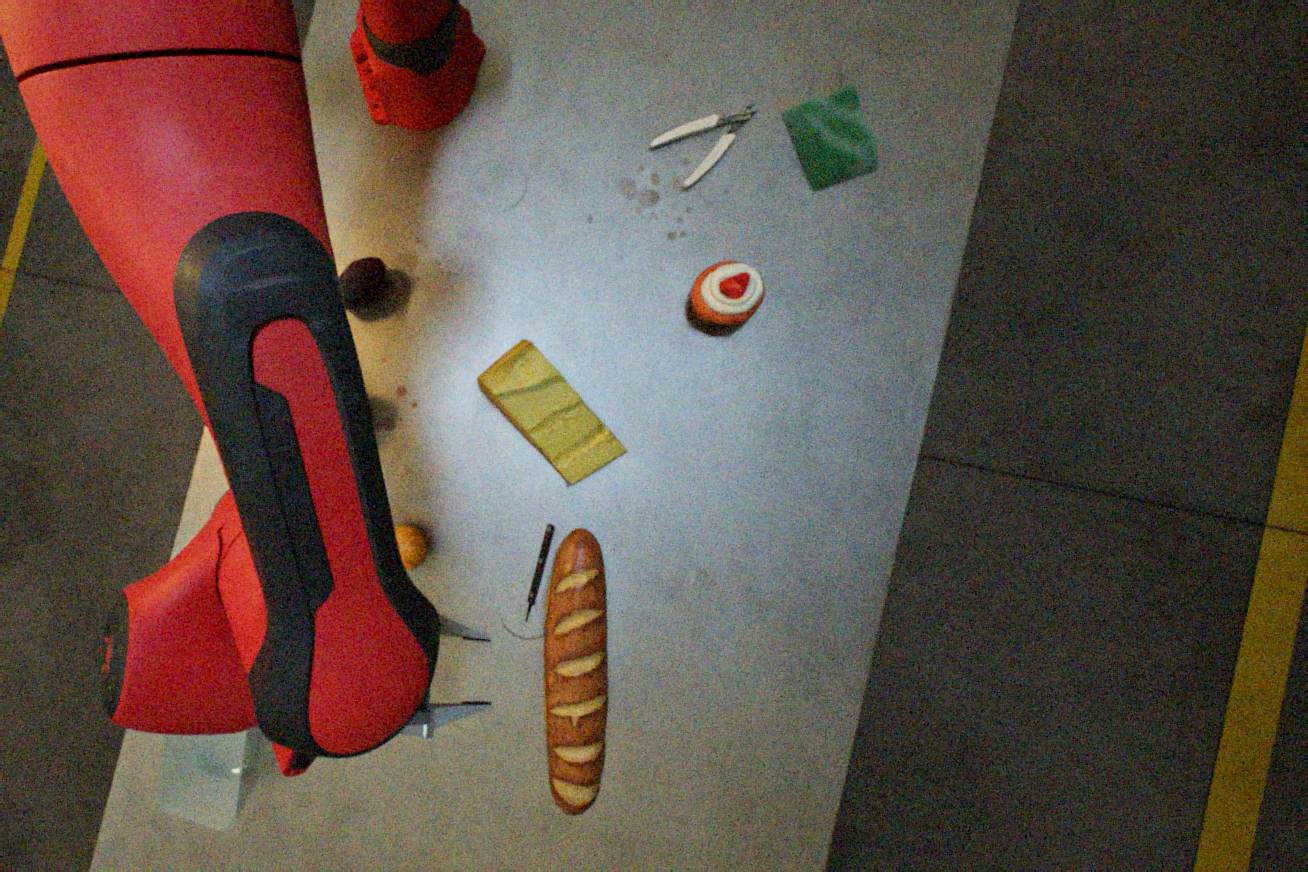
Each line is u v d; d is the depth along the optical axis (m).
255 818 0.727
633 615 0.632
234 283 0.171
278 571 0.203
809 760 0.577
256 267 0.173
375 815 0.687
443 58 0.650
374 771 0.692
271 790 0.725
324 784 0.707
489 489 0.687
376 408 0.735
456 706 0.462
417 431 0.718
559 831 0.632
